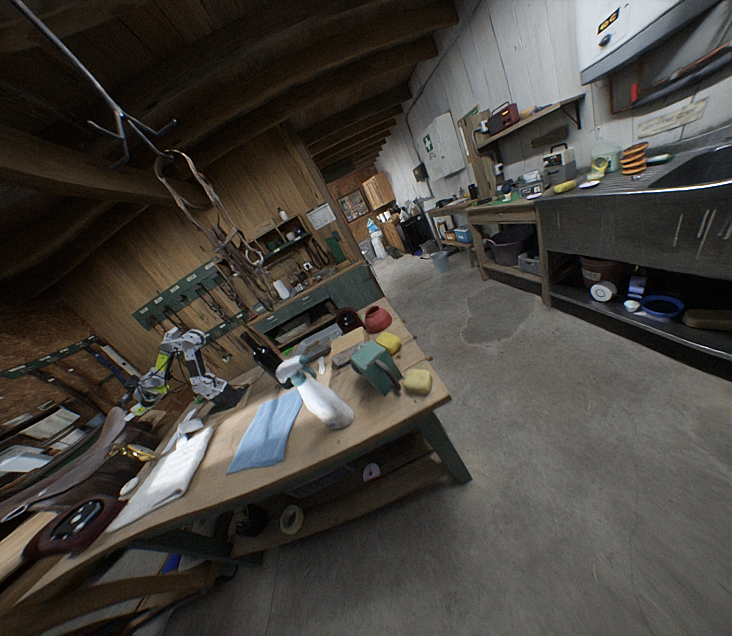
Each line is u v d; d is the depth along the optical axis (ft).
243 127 5.079
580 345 3.625
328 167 12.299
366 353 1.751
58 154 2.332
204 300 7.431
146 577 1.959
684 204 1.680
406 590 1.931
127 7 1.735
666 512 1.535
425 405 1.509
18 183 2.034
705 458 1.663
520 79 3.917
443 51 5.162
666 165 2.286
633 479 1.827
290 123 6.109
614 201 2.348
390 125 10.050
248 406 2.599
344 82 5.203
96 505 1.650
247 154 6.165
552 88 3.474
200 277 7.193
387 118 8.872
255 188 6.619
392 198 16.696
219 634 2.103
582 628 1.313
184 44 2.559
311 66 4.016
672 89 2.084
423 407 1.502
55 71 2.171
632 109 2.504
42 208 3.516
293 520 2.599
